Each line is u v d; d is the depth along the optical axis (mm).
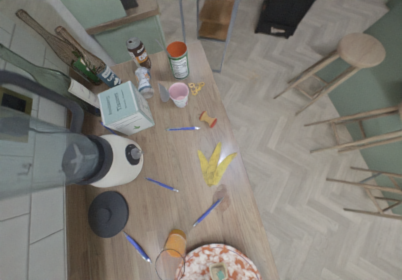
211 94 449
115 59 824
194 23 1753
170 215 368
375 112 761
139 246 354
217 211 359
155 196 384
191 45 511
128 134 427
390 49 838
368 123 1057
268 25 1478
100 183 288
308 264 1001
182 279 313
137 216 375
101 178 269
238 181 374
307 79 1399
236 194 366
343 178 1129
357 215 1049
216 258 324
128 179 354
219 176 376
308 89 1369
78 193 382
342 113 1237
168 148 416
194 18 1778
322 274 975
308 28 1570
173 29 1759
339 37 1499
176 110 446
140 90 409
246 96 1413
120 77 504
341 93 1202
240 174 378
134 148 360
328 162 1175
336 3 1636
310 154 1208
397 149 922
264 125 1317
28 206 265
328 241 1026
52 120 363
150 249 350
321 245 1024
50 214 301
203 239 345
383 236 993
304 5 1208
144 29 692
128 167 323
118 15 599
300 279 982
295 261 1015
